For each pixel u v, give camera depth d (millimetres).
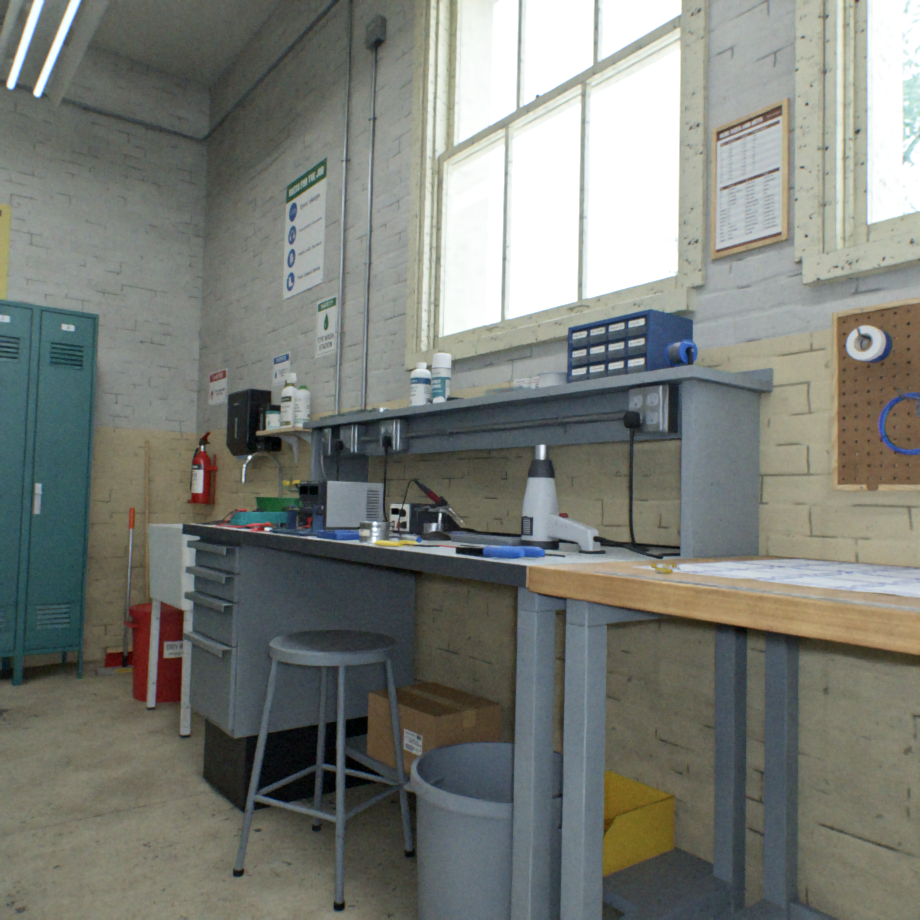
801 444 1717
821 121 1708
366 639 2181
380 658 2040
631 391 1739
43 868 2054
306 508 2128
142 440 4800
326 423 2891
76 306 4591
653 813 1821
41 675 4194
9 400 3976
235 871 2036
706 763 1869
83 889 1951
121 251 4751
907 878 1501
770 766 1640
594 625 1279
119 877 2017
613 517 2142
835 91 1694
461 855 1505
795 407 1732
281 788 2524
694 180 1962
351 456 2861
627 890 1656
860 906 1568
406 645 2817
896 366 1537
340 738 1955
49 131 4524
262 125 4344
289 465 3840
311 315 3725
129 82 4801
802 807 1674
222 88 4913
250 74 4532
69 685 3994
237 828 2332
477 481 2634
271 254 4151
